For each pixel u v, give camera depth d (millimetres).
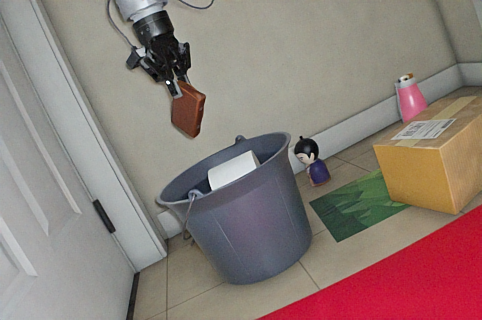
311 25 1177
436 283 523
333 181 1062
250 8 1133
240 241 720
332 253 738
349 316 551
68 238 750
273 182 715
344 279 640
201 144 1189
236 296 746
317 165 1062
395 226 719
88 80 1088
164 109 1147
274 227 726
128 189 1034
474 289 472
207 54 1138
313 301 624
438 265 556
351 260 687
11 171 650
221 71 1156
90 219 930
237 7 1125
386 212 781
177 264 1008
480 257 521
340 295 606
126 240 1057
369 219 788
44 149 843
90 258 812
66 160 953
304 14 1166
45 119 926
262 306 678
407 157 698
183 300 818
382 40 1229
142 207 1081
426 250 603
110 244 985
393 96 1263
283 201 734
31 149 767
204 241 753
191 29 1114
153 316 805
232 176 725
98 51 1077
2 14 873
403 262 606
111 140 1135
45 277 586
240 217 701
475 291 468
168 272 985
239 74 1167
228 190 671
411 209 746
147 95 1130
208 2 1107
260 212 708
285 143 742
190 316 746
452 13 1190
